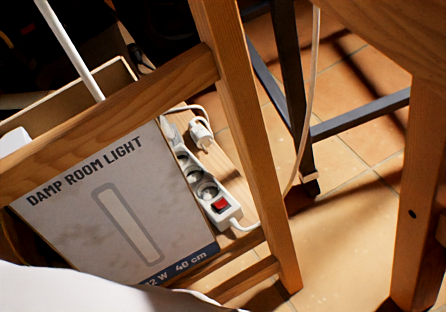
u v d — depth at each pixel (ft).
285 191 2.868
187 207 2.513
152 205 2.397
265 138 2.110
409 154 1.955
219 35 1.642
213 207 2.976
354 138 3.901
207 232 2.744
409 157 1.968
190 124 3.469
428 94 1.629
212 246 2.867
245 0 5.261
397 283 2.897
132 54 4.071
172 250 2.741
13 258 3.799
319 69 4.405
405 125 3.817
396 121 3.862
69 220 2.251
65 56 3.031
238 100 1.888
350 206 3.600
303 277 3.425
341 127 3.224
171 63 1.749
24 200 2.060
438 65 0.858
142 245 2.601
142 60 4.037
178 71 1.728
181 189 2.393
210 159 3.347
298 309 3.317
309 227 3.614
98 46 3.085
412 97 1.722
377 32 0.970
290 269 3.100
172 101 1.812
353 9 1.003
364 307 3.190
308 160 3.404
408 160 1.989
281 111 3.421
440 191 1.951
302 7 4.914
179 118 3.648
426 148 1.819
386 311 3.134
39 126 2.052
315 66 2.112
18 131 1.979
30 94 2.590
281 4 2.402
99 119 1.733
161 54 5.223
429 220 2.115
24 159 1.725
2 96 2.715
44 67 2.789
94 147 1.813
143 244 2.598
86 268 2.560
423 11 0.818
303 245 3.553
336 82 4.263
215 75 1.809
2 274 0.487
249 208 3.042
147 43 4.859
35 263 3.346
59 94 1.979
